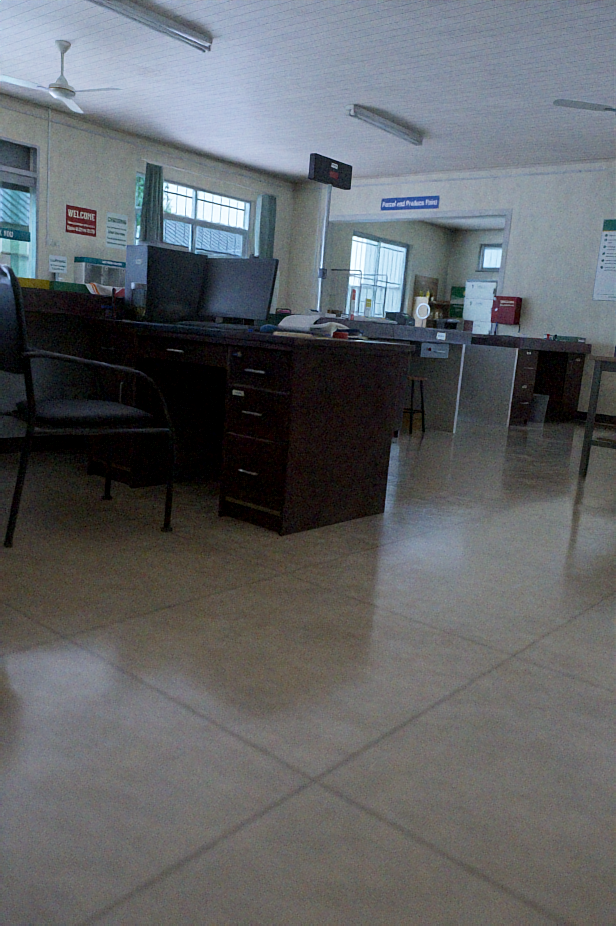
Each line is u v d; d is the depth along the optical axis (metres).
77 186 8.484
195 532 2.837
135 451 3.435
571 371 8.290
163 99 7.415
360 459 3.183
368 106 7.086
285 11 5.097
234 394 2.969
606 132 7.287
